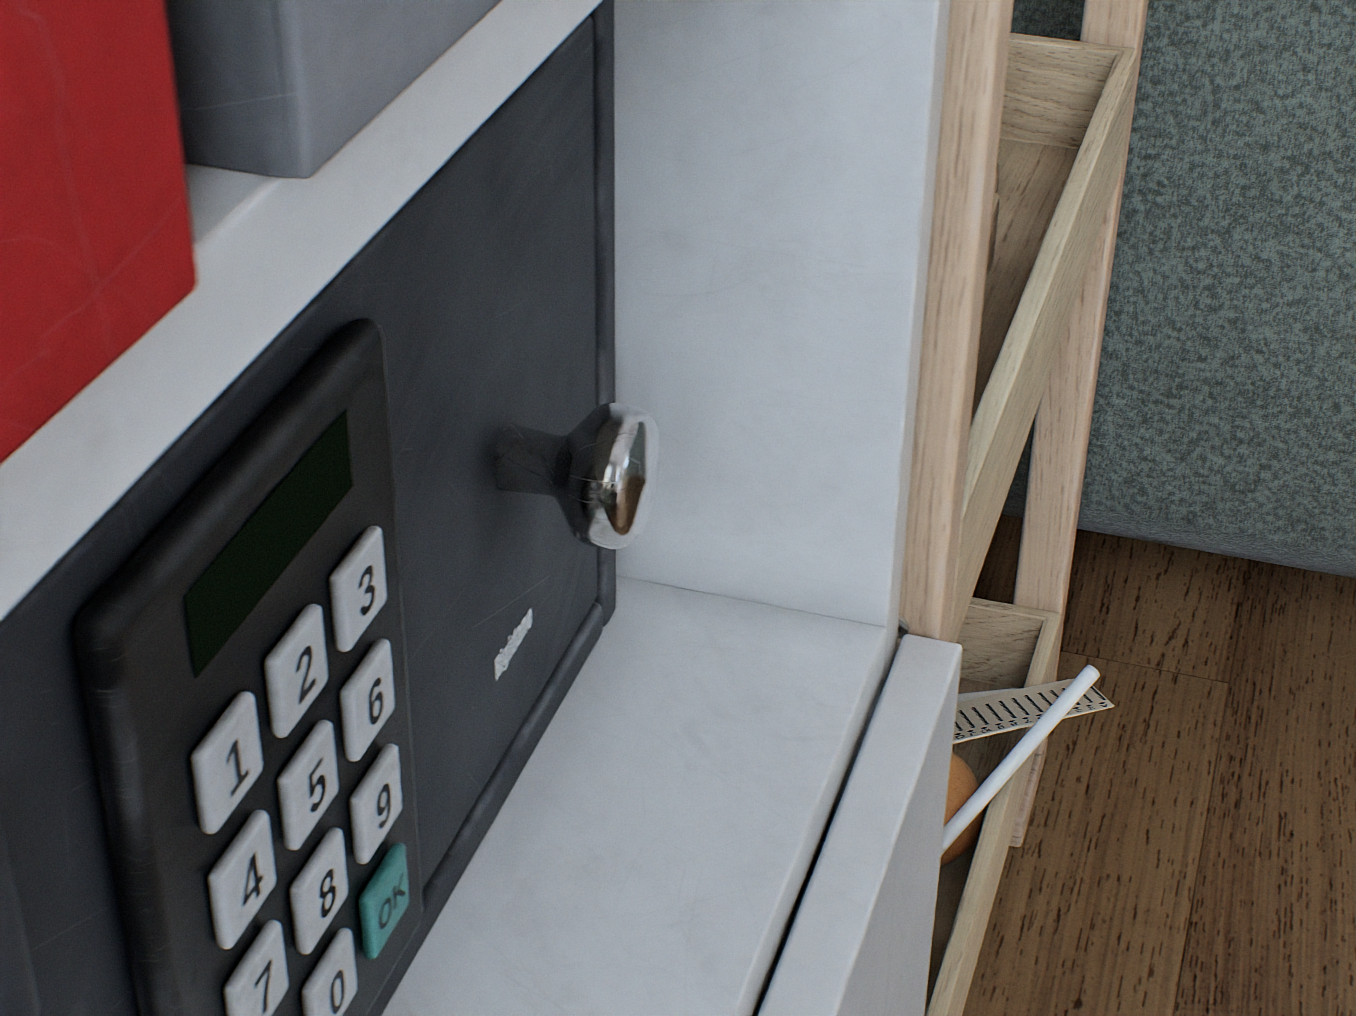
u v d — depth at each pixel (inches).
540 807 22.30
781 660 24.40
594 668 24.23
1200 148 44.42
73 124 7.37
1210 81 43.66
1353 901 48.41
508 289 19.73
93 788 13.90
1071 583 58.41
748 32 21.65
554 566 22.56
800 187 22.37
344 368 15.80
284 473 15.07
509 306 19.83
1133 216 45.64
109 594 13.34
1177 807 50.94
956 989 36.74
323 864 16.66
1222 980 46.36
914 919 25.73
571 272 21.39
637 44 22.08
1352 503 47.56
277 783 15.89
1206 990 46.11
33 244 7.27
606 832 22.00
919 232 22.26
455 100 11.05
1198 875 49.04
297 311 9.71
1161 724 53.48
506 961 20.49
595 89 21.22
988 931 47.47
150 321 8.10
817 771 22.82
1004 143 39.53
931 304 23.52
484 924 20.89
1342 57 42.61
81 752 13.66
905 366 23.11
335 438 15.76
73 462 8.08
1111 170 37.63
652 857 21.70
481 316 19.18
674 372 24.02
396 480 17.94
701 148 22.48
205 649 14.33
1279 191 44.34
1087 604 57.62
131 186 7.80
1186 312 46.40
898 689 24.82
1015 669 45.83
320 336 16.00
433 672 19.61
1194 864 49.33
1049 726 40.45
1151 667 55.39
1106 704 41.06
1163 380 47.45
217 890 14.99
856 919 21.74
